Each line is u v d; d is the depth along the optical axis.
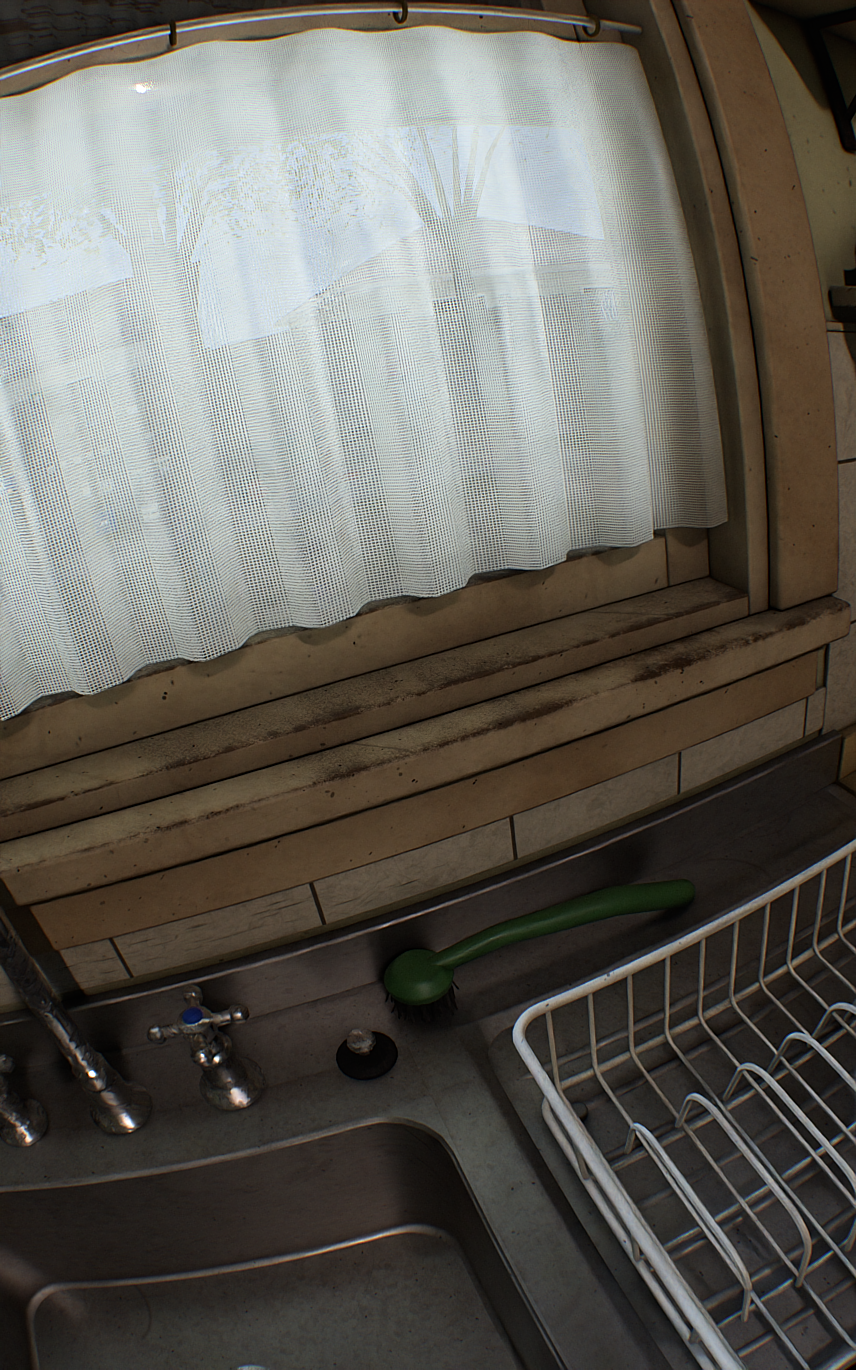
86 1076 0.423
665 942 0.534
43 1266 0.417
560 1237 0.329
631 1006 0.420
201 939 0.509
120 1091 0.440
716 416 0.518
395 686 0.508
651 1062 0.442
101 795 0.452
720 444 0.518
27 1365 0.326
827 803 0.630
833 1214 0.286
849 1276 0.239
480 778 0.517
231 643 0.507
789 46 0.376
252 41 0.338
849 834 0.583
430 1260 0.459
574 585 0.557
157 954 0.503
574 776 0.543
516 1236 0.336
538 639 0.537
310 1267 0.462
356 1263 0.463
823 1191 0.304
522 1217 0.348
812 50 0.380
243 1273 0.457
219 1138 0.432
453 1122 0.425
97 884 0.432
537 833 0.563
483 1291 0.421
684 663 0.507
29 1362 0.332
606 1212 0.329
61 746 0.483
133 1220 0.418
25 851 0.425
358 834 0.504
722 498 0.532
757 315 0.453
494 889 0.555
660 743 0.558
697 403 0.492
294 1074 0.481
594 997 0.509
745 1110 0.383
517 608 0.549
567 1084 0.424
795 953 0.492
